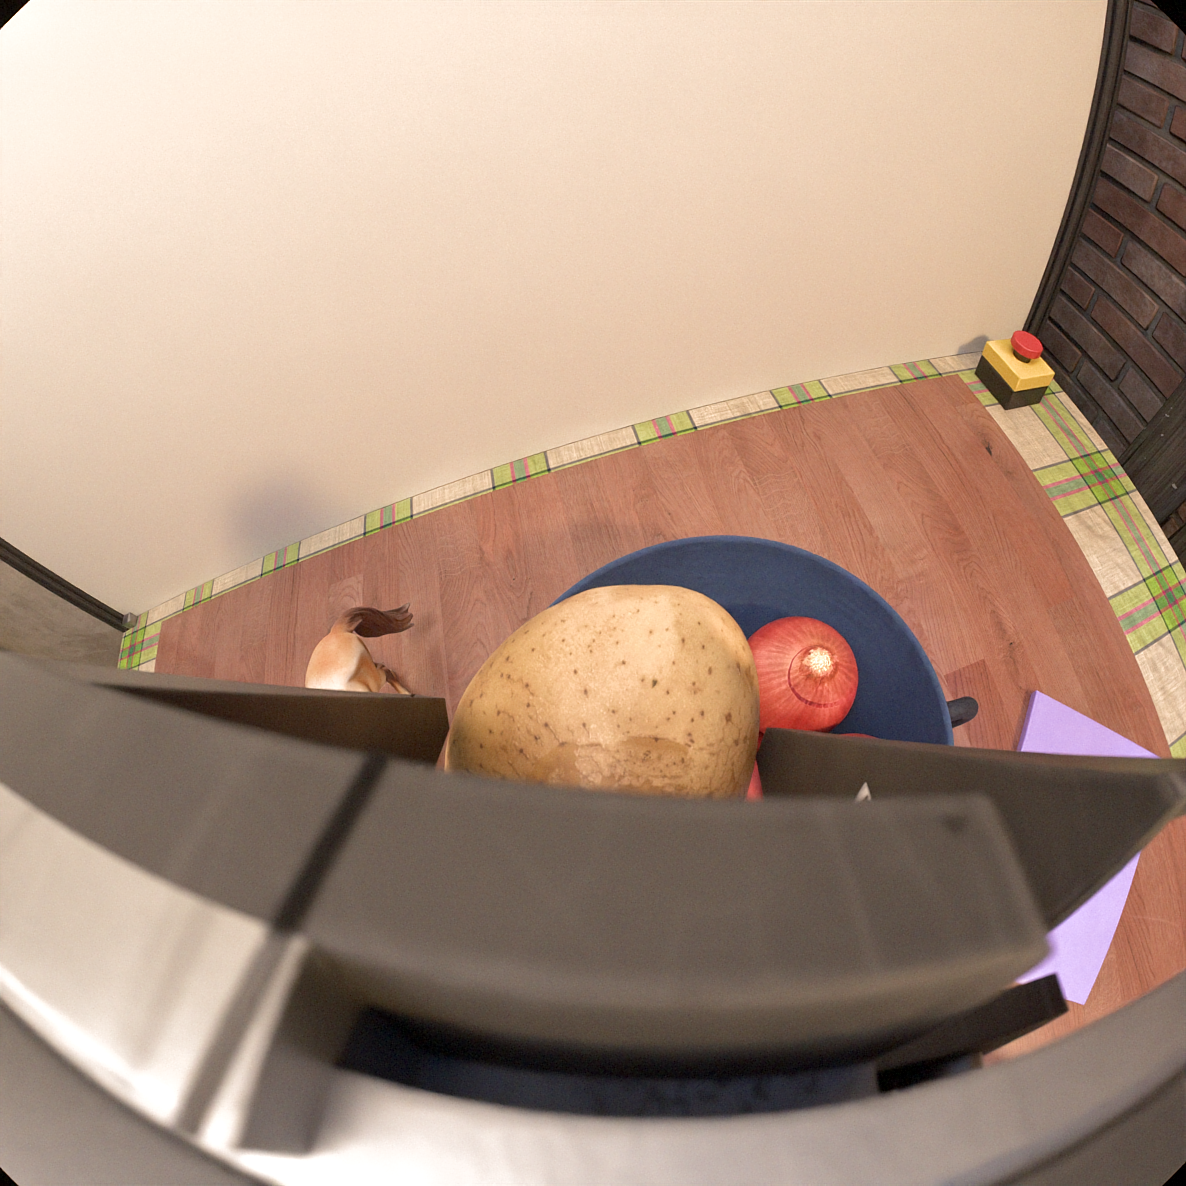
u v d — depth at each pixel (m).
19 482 0.356
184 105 0.172
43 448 0.342
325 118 0.225
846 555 0.443
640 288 0.411
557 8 0.192
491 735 0.108
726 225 0.364
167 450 0.417
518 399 0.497
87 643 0.728
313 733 0.059
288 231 0.289
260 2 0.133
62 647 0.710
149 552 0.528
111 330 0.288
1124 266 0.483
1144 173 0.328
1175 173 0.269
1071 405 0.459
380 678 0.403
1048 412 0.462
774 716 0.257
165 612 0.612
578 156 0.297
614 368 0.487
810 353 0.505
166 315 0.303
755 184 0.331
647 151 0.299
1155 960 0.203
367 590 0.536
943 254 0.393
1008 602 0.387
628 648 0.106
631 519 0.505
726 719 0.105
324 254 0.316
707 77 0.247
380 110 0.233
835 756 0.076
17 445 0.321
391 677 0.430
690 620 0.110
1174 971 0.188
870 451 0.485
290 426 0.449
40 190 0.158
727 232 0.370
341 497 0.554
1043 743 0.321
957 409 0.486
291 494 0.527
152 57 0.130
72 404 0.323
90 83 0.118
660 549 0.306
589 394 0.511
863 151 0.299
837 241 0.383
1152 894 0.234
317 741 0.060
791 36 0.214
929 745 0.063
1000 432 0.462
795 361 0.513
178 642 0.576
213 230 0.263
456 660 0.477
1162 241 0.372
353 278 0.342
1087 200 0.287
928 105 0.251
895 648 0.262
